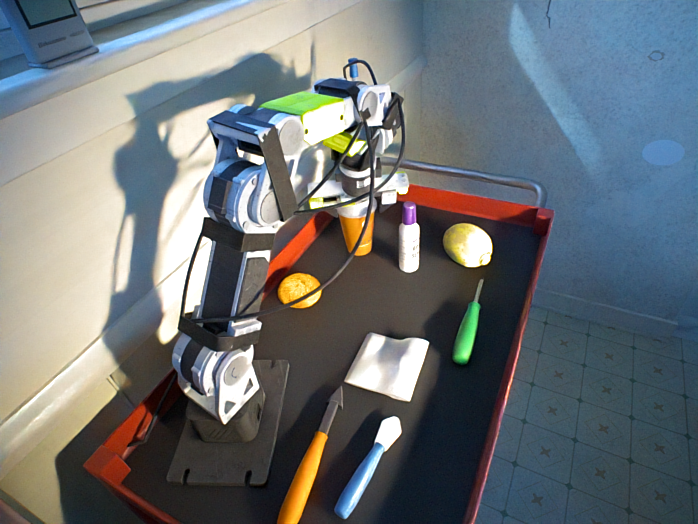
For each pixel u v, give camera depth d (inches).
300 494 19.68
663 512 46.90
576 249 61.74
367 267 32.22
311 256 33.75
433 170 38.29
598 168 53.61
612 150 51.62
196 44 23.01
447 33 52.04
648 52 44.40
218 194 17.59
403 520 19.25
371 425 22.76
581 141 52.59
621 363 61.15
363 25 39.77
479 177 36.68
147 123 22.14
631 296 62.32
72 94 18.03
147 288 24.69
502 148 57.64
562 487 49.64
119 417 24.91
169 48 20.29
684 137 47.49
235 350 19.87
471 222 35.30
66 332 20.92
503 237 33.51
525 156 56.88
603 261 60.97
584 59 47.30
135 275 23.73
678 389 57.47
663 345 62.80
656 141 48.94
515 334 26.52
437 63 54.74
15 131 16.50
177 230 25.65
